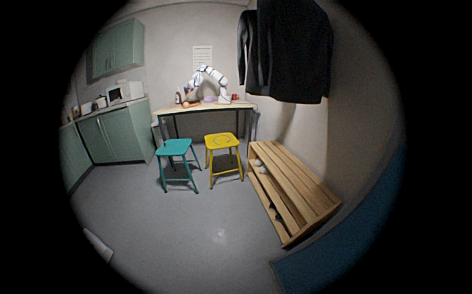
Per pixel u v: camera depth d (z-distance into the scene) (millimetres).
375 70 206
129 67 1075
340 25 258
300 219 556
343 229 138
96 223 448
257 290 320
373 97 259
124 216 650
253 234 692
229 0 955
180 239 618
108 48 676
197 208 891
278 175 683
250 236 678
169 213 805
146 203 845
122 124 1041
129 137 1140
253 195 1038
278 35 309
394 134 65
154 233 610
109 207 662
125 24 610
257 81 662
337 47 348
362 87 301
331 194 493
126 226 576
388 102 191
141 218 693
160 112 1018
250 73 623
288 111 922
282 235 609
